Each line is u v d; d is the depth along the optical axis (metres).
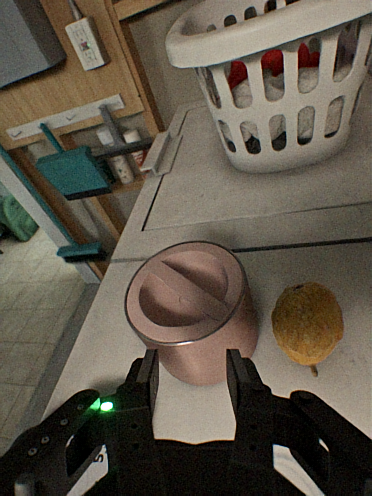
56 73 0.947
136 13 0.805
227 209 0.482
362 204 0.398
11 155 1.247
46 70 0.946
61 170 1.159
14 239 2.629
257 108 0.416
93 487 0.082
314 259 0.359
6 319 1.881
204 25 0.625
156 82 0.993
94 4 0.795
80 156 1.085
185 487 0.081
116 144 1.040
